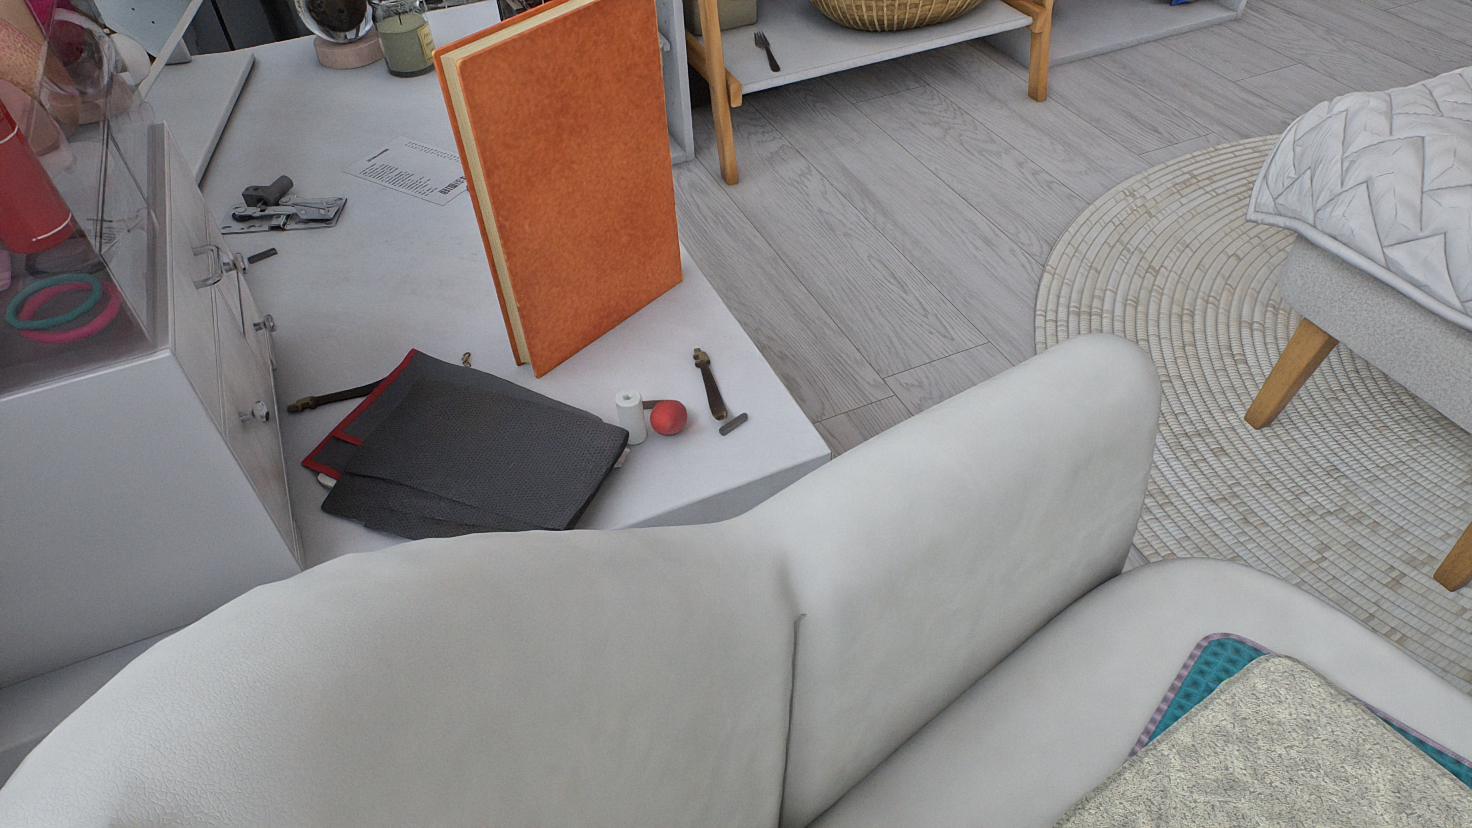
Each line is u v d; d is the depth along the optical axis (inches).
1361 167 39.31
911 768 20.68
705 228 68.41
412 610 9.83
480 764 10.37
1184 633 22.27
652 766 14.33
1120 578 23.73
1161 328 58.30
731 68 71.51
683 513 22.32
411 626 9.70
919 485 17.89
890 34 74.73
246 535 19.38
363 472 22.54
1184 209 67.25
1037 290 61.86
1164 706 20.86
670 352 25.97
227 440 18.15
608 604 12.69
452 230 30.66
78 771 7.04
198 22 76.64
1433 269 37.40
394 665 9.25
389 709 9.04
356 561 10.36
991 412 19.30
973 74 84.03
